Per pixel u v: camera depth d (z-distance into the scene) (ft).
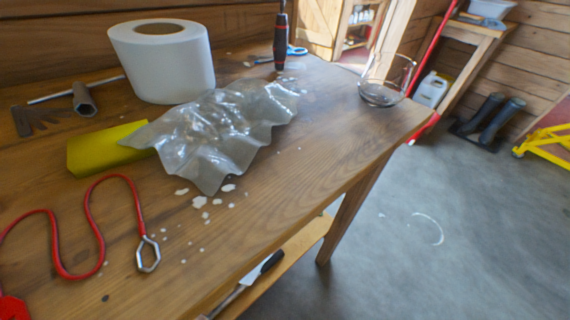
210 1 1.775
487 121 6.516
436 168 5.263
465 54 6.229
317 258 3.376
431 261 3.611
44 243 0.676
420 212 4.301
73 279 0.604
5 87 1.302
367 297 3.156
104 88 1.357
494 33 4.326
